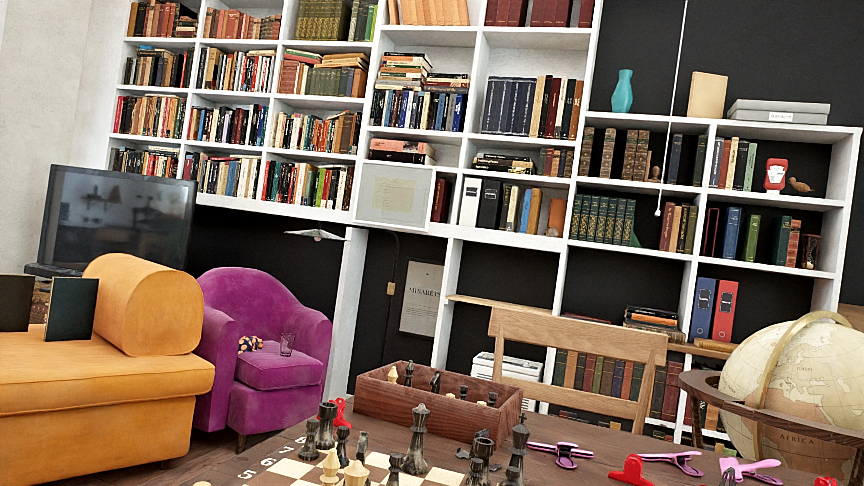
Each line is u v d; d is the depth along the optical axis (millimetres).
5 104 3193
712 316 2484
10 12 3151
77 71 3590
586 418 2430
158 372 1994
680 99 2731
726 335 2419
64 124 3554
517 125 2758
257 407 2351
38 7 3298
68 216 3193
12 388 1669
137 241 3034
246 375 2378
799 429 938
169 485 2031
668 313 2516
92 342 2207
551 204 2822
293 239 3342
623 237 2582
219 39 3300
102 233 3111
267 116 3195
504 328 1399
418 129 2896
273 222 3389
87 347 2126
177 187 2971
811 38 2573
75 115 3613
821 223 2527
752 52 2645
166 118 3407
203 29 3365
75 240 3168
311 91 3109
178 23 3414
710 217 2603
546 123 2720
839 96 2529
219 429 2371
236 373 2440
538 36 2785
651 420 2338
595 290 2809
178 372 2051
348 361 3164
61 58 3476
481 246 2995
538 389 1352
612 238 2796
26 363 1817
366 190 2952
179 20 3413
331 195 3045
